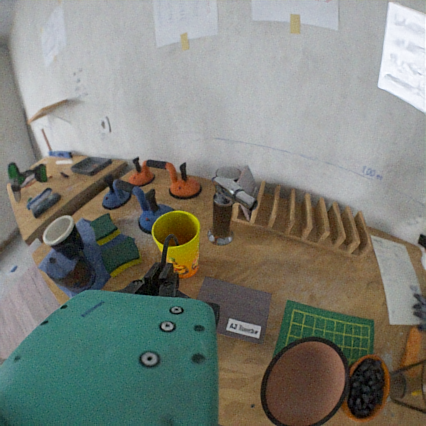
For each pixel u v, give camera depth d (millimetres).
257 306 262
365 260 304
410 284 206
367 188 338
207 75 367
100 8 250
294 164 425
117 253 334
